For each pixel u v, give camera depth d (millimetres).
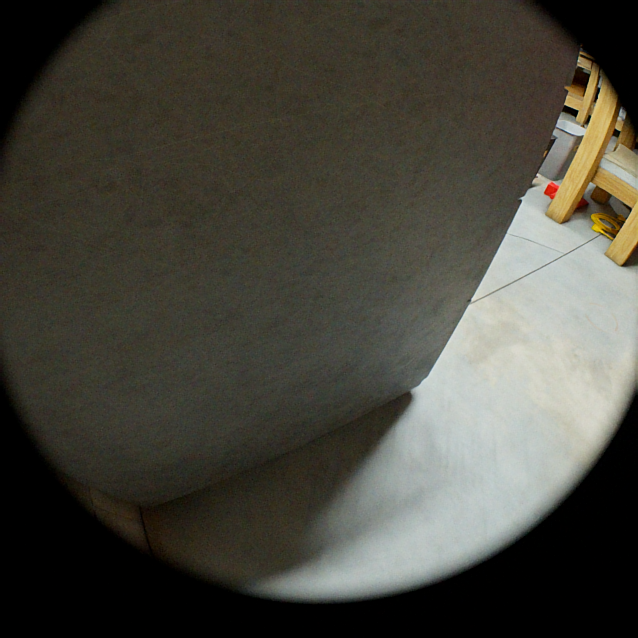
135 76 127
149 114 140
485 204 327
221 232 203
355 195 235
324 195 222
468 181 287
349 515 549
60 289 174
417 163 242
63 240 157
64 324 190
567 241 1223
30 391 209
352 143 204
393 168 234
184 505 551
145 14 112
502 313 933
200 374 295
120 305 202
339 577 463
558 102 272
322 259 266
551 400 713
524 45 209
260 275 245
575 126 1591
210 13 124
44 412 231
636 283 1028
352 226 256
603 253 1166
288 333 316
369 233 271
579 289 1009
